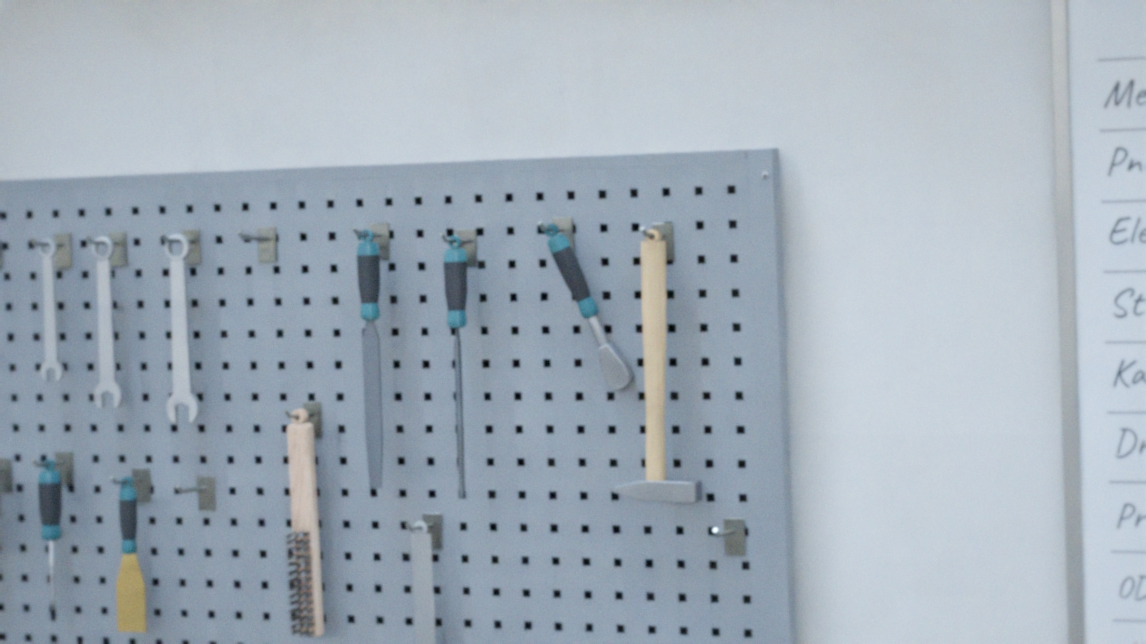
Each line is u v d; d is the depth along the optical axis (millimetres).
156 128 3012
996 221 2638
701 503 2739
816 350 2724
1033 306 2631
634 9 2770
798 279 2725
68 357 3031
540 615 2823
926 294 2673
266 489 2943
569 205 2769
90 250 3007
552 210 2777
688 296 2725
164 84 3003
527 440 2811
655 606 2769
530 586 2824
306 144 2938
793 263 2726
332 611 2923
